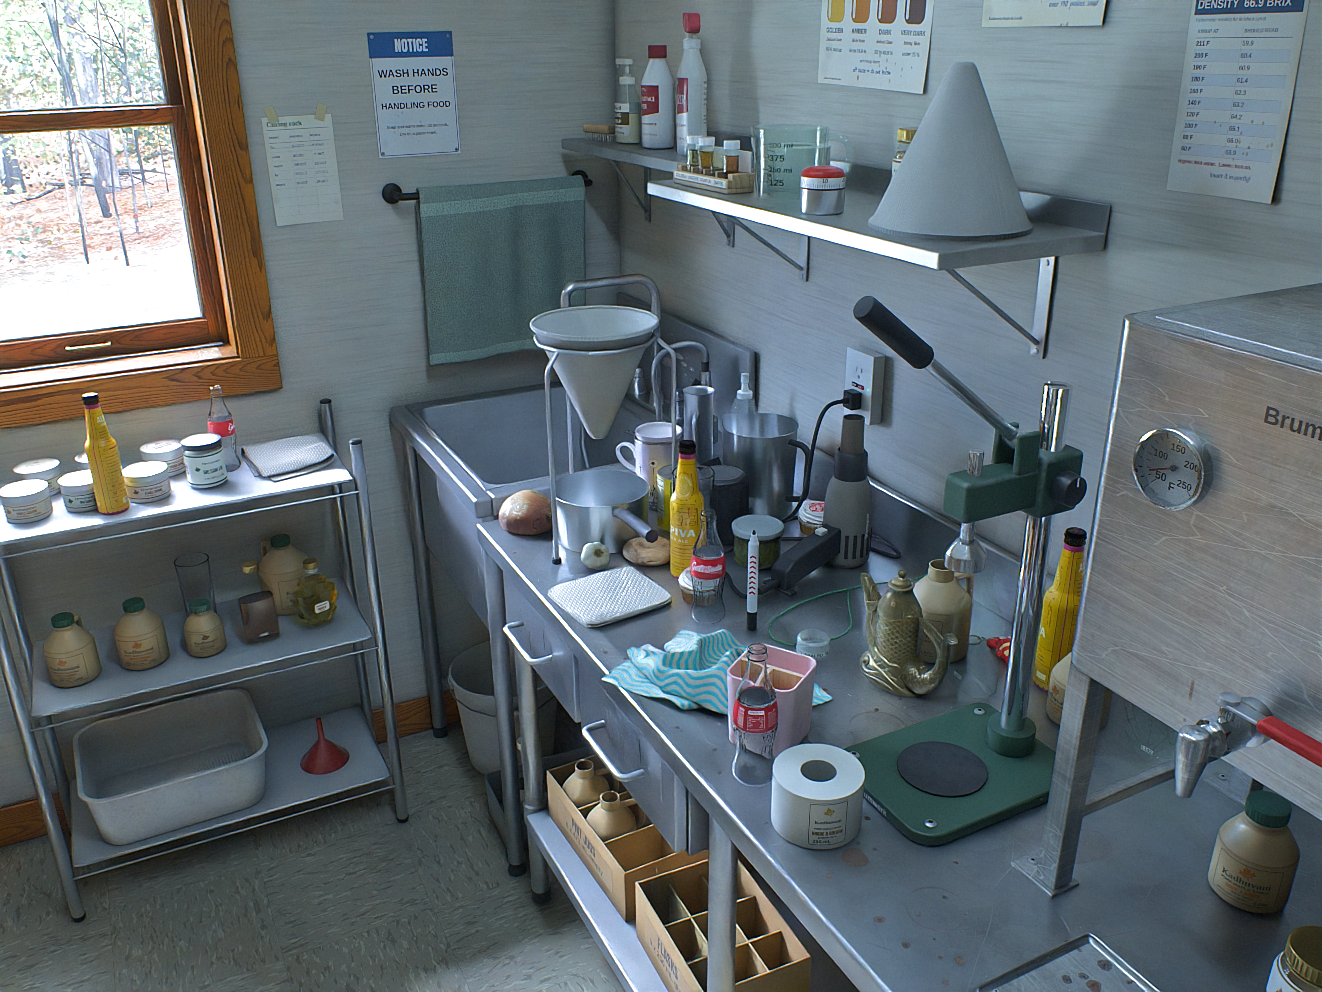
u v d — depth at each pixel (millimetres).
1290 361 785
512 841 2334
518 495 1948
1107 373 1415
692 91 2014
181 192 2325
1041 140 1440
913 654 1449
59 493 2141
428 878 2366
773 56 1947
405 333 2499
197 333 2420
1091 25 1329
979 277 1591
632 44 2414
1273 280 1187
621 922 1909
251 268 2283
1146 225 1320
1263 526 823
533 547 1894
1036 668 1468
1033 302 1506
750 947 1732
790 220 1519
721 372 2284
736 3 2020
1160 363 879
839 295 1904
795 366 2070
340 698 2740
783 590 1727
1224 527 854
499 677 2177
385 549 2658
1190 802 1250
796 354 2059
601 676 1541
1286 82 1131
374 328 2463
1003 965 1036
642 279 2345
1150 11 1259
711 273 2289
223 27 2109
